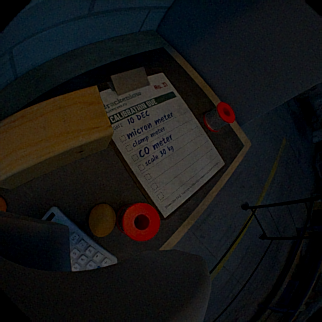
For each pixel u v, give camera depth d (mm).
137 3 313
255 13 265
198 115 441
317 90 3258
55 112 202
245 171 1800
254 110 459
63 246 82
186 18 396
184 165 376
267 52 323
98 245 252
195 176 381
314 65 249
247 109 474
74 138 210
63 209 253
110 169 310
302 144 2965
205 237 1376
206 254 1337
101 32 348
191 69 489
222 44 392
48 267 62
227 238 1473
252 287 1465
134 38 428
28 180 227
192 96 451
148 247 300
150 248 301
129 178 321
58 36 255
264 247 1678
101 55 364
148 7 354
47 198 245
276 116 2591
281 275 1746
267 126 2311
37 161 182
